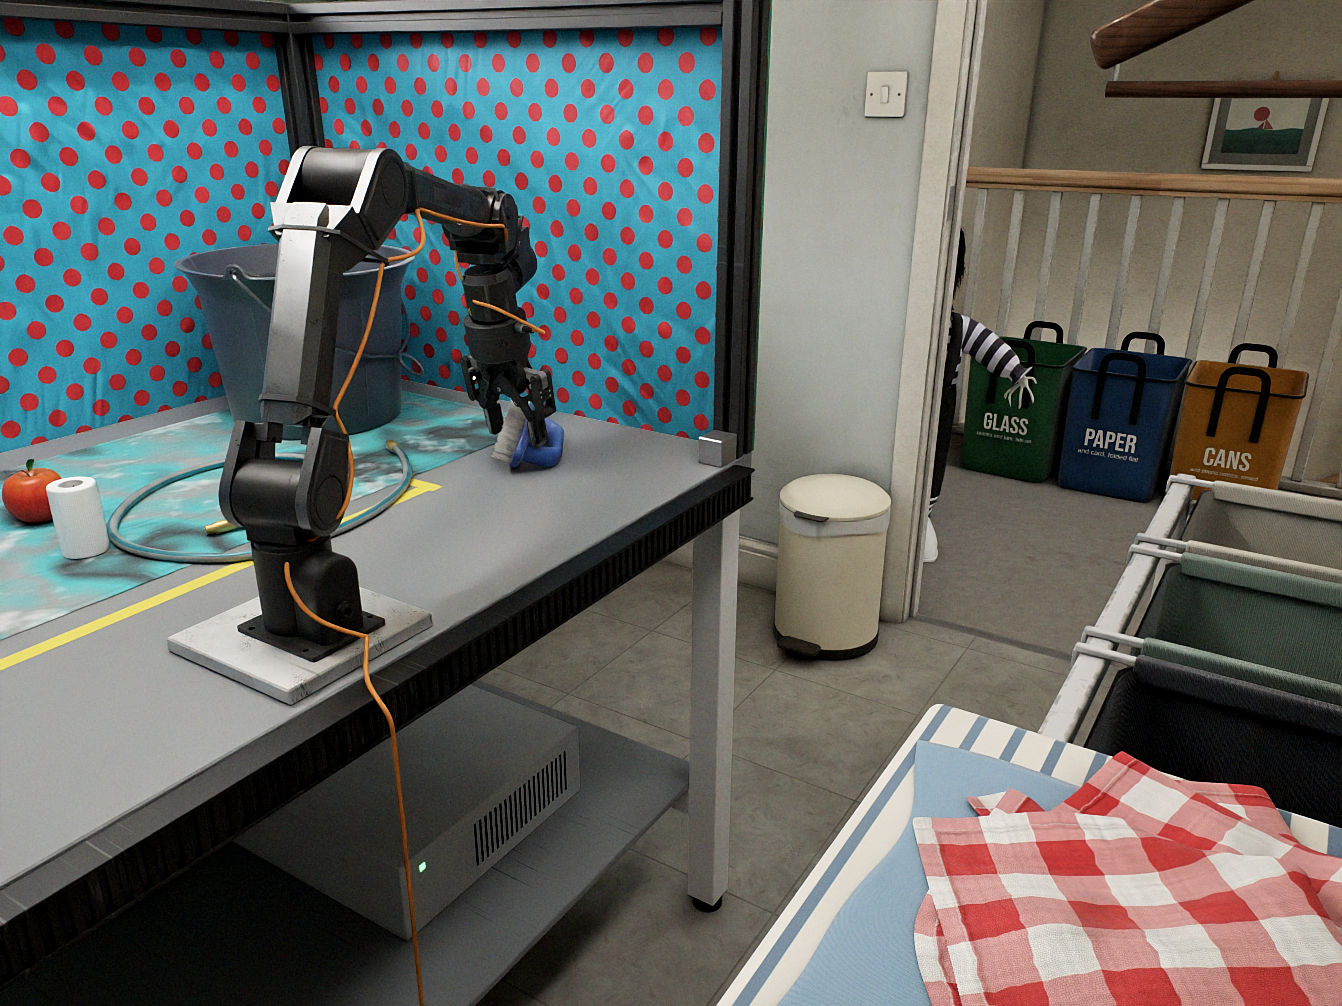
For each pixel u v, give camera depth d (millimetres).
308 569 869
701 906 1671
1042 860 500
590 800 1559
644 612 2607
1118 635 907
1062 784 563
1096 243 4364
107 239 1448
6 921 631
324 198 914
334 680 869
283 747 789
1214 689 838
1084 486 3372
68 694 852
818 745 2089
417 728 1534
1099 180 3396
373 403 1472
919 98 2146
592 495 1259
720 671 1496
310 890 1389
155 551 1080
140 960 1284
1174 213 3328
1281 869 462
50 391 1427
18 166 1338
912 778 569
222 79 1540
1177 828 519
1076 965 426
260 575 884
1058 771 576
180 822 719
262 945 1303
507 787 1418
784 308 2460
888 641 2477
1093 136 4245
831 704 2226
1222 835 510
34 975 1265
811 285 2404
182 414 1553
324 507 867
